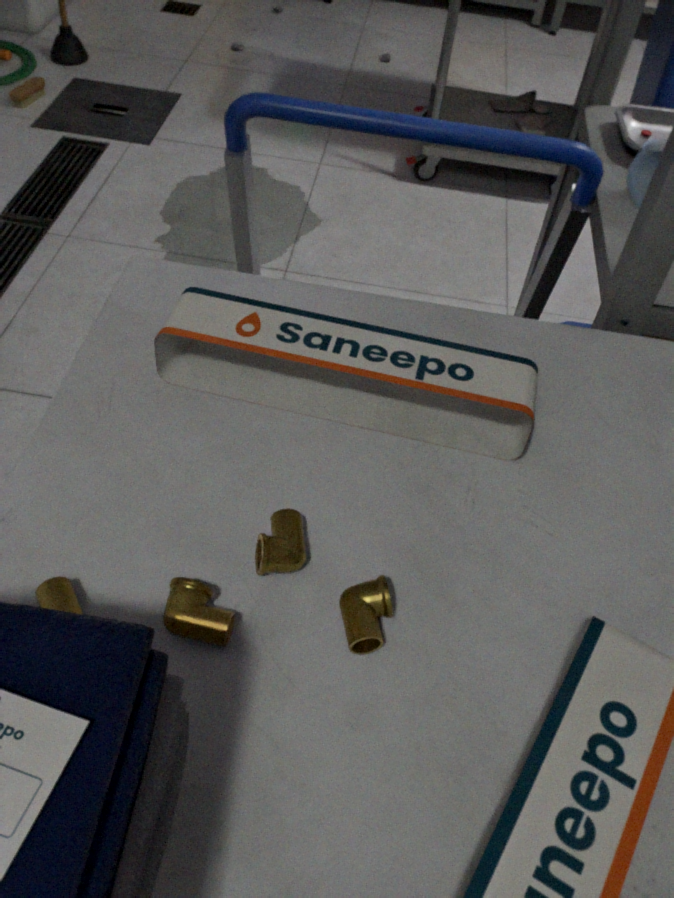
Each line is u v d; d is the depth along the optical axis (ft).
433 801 1.443
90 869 0.933
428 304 2.430
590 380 2.260
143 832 1.120
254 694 1.548
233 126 2.916
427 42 11.280
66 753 0.971
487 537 1.854
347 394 2.130
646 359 2.346
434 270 7.573
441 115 8.712
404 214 8.189
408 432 2.056
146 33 10.625
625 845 1.254
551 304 7.377
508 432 2.087
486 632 1.686
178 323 2.000
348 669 1.601
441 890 1.346
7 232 7.420
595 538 1.881
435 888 1.347
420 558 1.798
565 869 1.222
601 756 1.347
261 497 1.874
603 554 1.852
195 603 1.595
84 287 6.933
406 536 1.835
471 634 1.679
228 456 1.950
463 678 1.610
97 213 7.707
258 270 3.807
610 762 1.341
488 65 10.930
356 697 1.563
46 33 10.345
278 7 11.474
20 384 6.083
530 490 1.963
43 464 1.881
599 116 3.424
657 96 7.767
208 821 1.386
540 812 1.276
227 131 2.950
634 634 1.715
